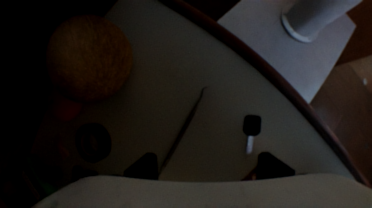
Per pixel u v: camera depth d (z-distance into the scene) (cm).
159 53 20.2
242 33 32.3
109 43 12.4
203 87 19.6
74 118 21.6
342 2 15.4
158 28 20.3
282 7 31.3
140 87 20.4
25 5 11.1
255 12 32.0
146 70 20.4
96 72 12.3
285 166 6.8
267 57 31.7
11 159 21.1
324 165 17.7
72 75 11.0
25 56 15.3
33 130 24.5
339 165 17.4
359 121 91.4
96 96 14.5
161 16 20.3
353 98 92.5
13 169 22.7
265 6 31.7
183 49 19.9
